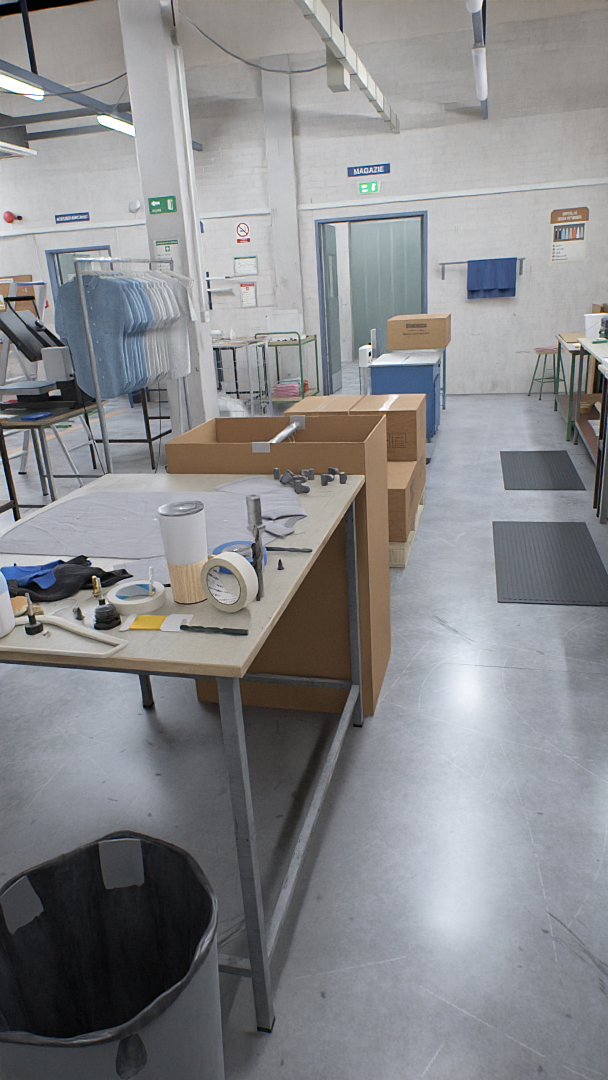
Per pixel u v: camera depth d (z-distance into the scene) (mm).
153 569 1503
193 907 1228
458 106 8159
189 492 2172
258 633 1272
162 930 1310
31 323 4996
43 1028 1268
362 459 2254
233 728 1251
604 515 4311
